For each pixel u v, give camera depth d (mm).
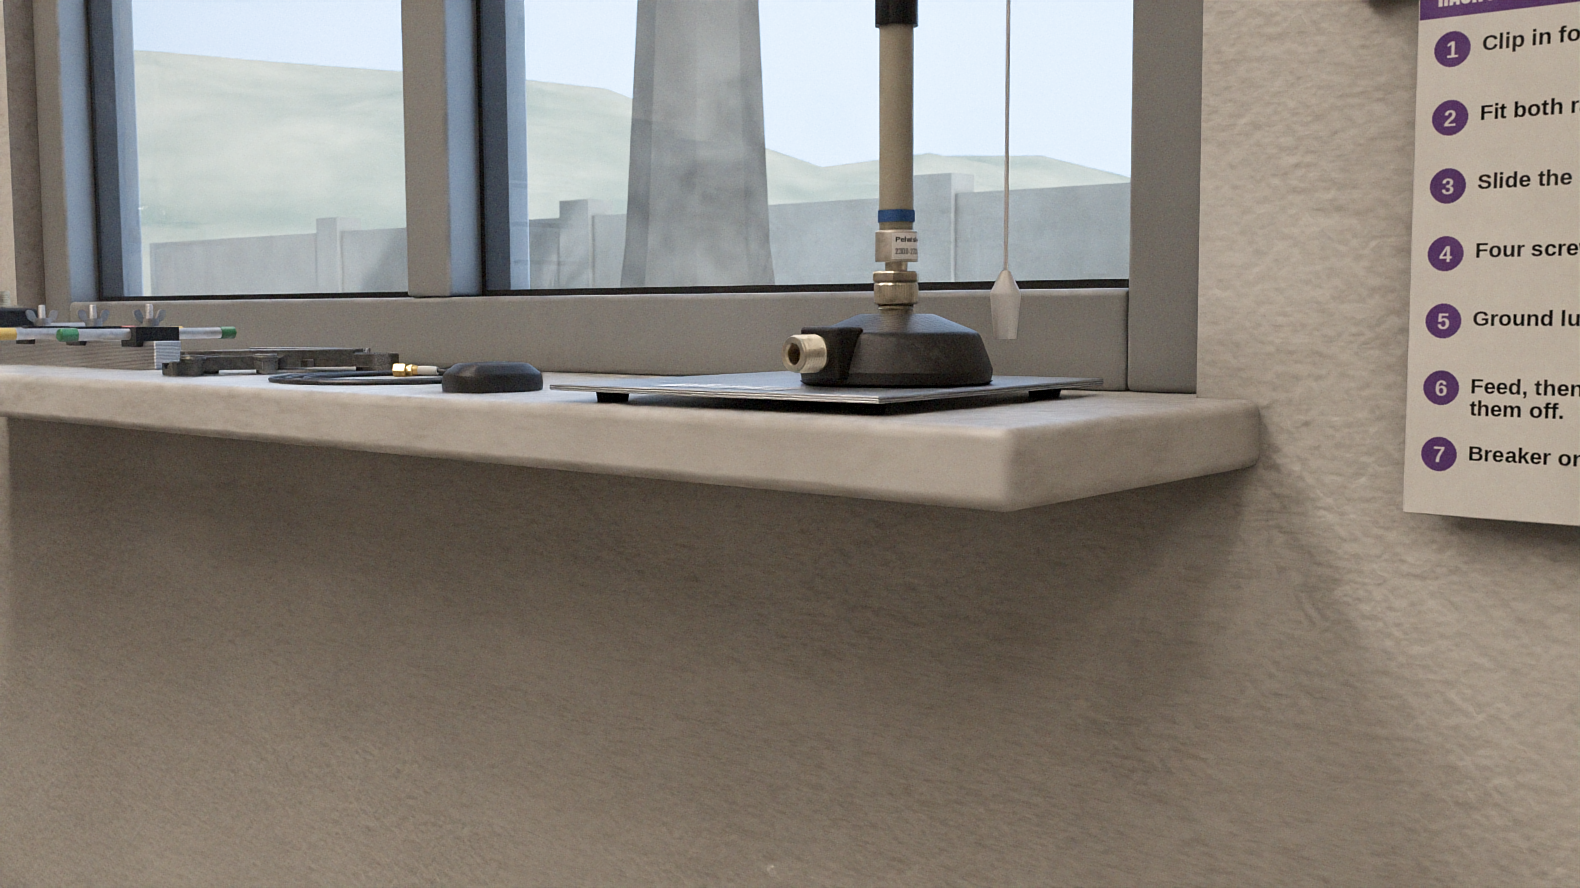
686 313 942
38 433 1465
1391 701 655
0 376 1051
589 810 992
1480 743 633
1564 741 612
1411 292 623
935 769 812
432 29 1082
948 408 637
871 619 833
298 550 1190
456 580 1065
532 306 1033
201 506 1280
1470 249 607
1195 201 724
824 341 645
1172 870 727
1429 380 620
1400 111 636
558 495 990
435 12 1079
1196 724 714
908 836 827
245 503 1235
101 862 1441
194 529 1290
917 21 665
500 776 1048
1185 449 632
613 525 959
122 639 1384
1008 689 779
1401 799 655
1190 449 635
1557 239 586
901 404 665
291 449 1187
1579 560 604
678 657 930
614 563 961
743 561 890
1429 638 643
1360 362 654
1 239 1488
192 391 887
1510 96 594
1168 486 715
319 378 886
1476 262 606
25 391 1025
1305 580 676
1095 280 794
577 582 984
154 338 1106
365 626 1139
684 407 651
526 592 1018
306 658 1193
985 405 655
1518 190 594
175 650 1324
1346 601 665
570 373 1005
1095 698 747
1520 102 592
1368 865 666
